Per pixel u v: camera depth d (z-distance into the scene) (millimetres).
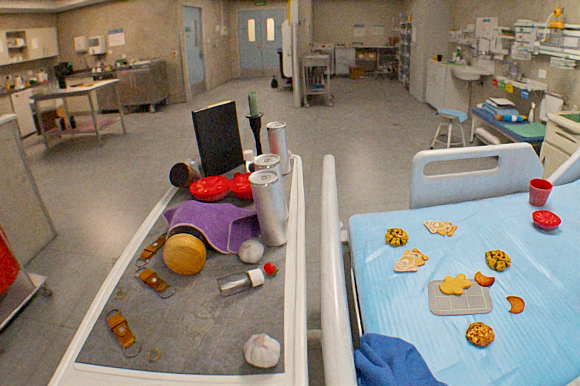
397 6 8657
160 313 327
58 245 1157
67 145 2681
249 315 374
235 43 7763
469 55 4264
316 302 1329
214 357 288
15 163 950
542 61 2895
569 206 1183
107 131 3350
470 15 4443
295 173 859
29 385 401
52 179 1853
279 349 311
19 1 2313
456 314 682
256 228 582
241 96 5762
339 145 3422
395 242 952
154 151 2868
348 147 3377
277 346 310
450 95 4569
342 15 8344
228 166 826
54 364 529
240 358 298
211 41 6388
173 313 336
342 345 356
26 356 484
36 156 2210
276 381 279
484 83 4176
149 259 428
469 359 552
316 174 2703
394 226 1062
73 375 171
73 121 2674
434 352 574
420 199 1243
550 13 2686
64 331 686
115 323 268
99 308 287
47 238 1133
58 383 151
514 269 842
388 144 3517
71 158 2359
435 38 5267
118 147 2852
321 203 705
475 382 493
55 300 803
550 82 2799
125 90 4122
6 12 2286
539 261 870
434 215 1141
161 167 2520
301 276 472
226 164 818
